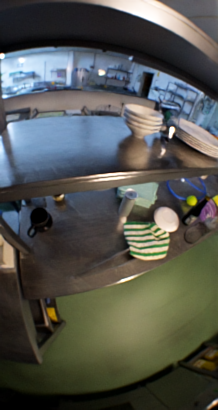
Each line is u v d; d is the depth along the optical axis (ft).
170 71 1.311
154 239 1.950
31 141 0.969
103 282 1.504
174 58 0.886
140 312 3.196
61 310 2.887
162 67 1.254
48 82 13.946
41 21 0.293
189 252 4.966
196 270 4.385
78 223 2.042
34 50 8.563
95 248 1.819
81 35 0.660
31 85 12.730
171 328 2.730
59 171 0.779
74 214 2.137
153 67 1.243
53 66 12.452
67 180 0.757
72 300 3.205
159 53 0.892
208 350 1.470
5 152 0.825
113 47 0.941
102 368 1.567
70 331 2.443
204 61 0.599
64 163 0.837
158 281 4.030
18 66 10.242
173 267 4.452
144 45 0.765
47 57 11.079
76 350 1.978
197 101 9.072
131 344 2.336
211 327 2.474
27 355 0.518
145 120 1.050
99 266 1.648
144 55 1.071
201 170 1.213
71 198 2.342
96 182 0.851
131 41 0.728
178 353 1.902
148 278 4.088
